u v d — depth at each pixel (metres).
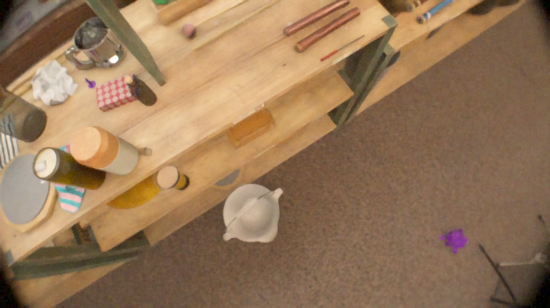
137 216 0.916
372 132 1.461
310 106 1.009
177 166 0.963
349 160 1.422
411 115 1.480
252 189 1.211
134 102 0.629
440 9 0.874
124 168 0.551
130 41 0.478
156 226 1.264
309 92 1.026
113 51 0.624
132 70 0.655
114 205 0.926
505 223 1.289
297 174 1.411
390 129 1.462
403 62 1.466
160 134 0.603
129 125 0.612
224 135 0.989
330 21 0.673
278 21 0.679
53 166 0.441
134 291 1.271
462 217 1.312
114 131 0.610
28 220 0.532
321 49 0.650
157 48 0.671
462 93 1.508
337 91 1.022
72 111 0.631
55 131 0.617
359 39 0.655
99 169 0.508
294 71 0.635
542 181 1.338
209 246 1.325
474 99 1.495
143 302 1.255
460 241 1.260
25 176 0.562
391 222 1.324
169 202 0.926
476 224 1.298
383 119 1.480
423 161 1.404
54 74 0.657
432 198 1.347
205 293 1.262
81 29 0.605
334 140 1.456
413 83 1.536
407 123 1.468
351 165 1.414
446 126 1.455
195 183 0.942
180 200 0.927
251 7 0.695
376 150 1.431
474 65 1.560
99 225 0.911
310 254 1.296
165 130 0.605
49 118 0.629
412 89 1.526
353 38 0.656
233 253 1.311
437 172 1.384
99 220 0.916
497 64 1.559
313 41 0.638
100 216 0.920
